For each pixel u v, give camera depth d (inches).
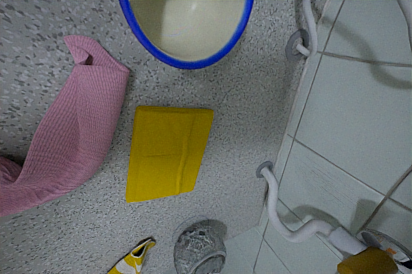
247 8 7.35
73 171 9.46
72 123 8.81
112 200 12.28
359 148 12.66
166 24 8.77
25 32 7.55
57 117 8.50
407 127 10.90
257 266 25.13
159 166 12.01
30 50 7.76
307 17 10.92
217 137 13.79
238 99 13.07
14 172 8.56
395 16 10.74
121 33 8.58
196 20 8.97
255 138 15.68
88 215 12.02
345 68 12.45
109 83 8.49
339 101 13.05
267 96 14.14
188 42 8.72
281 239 20.36
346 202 14.04
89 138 9.07
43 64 8.02
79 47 8.10
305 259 18.27
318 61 13.73
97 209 12.10
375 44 11.27
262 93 13.79
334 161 14.10
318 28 13.12
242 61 11.87
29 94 8.27
